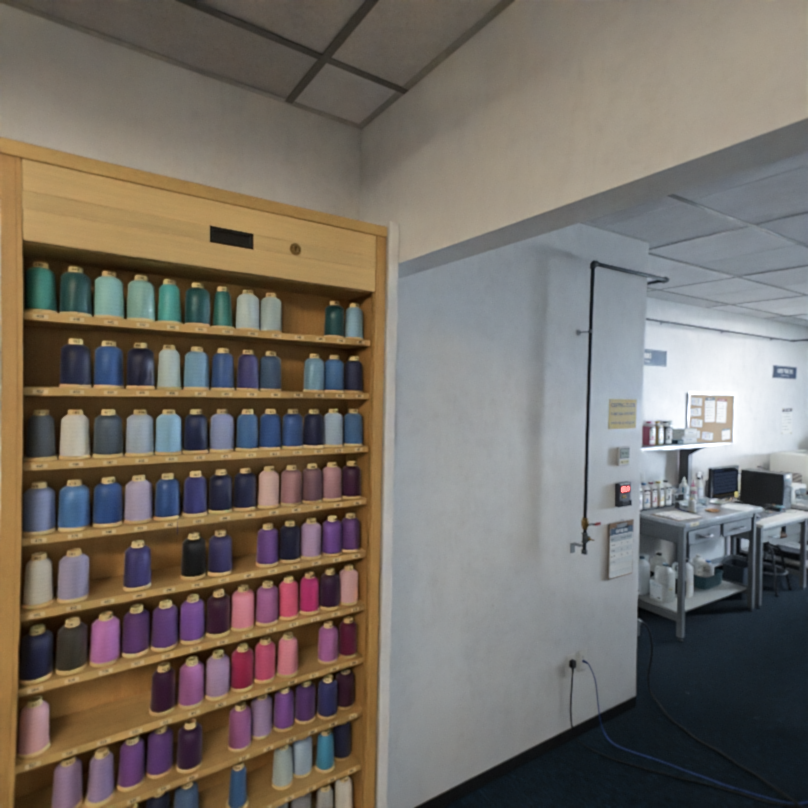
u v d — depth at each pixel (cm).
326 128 175.3
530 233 129.8
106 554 137.4
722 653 386.4
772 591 513.1
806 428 673.6
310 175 172.7
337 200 178.3
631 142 97.7
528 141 118.6
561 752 275.4
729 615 453.4
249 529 157.6
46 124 134.1
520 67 120.8
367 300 163.4
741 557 563.6
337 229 150.2
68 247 116.2
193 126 152.8
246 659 144.3
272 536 147.3
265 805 147.8
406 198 159.2
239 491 143.1
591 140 104.8
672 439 476.5
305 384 153.6
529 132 118.3
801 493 556.6
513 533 257.7
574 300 276.9
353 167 181.2
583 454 285.1
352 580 162.2
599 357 289.9
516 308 254.0
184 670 136.9
